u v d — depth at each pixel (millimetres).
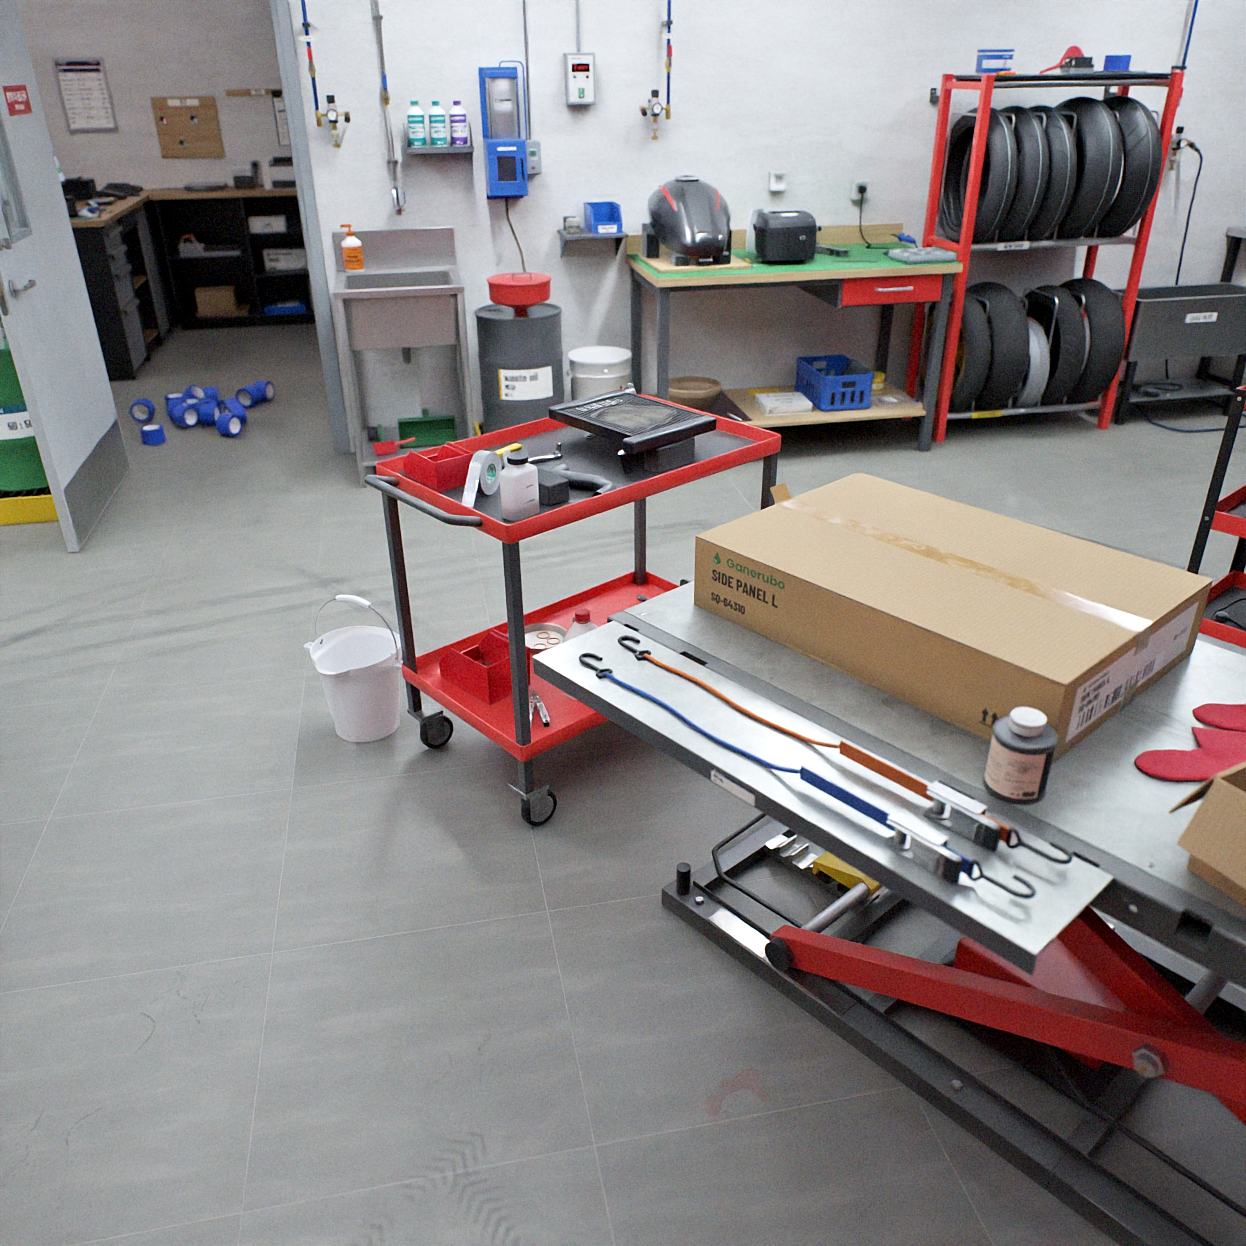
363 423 5123
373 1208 1772
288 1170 1835
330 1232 1737
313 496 4691
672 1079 1990
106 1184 1815
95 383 4620
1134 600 1781
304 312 7789
